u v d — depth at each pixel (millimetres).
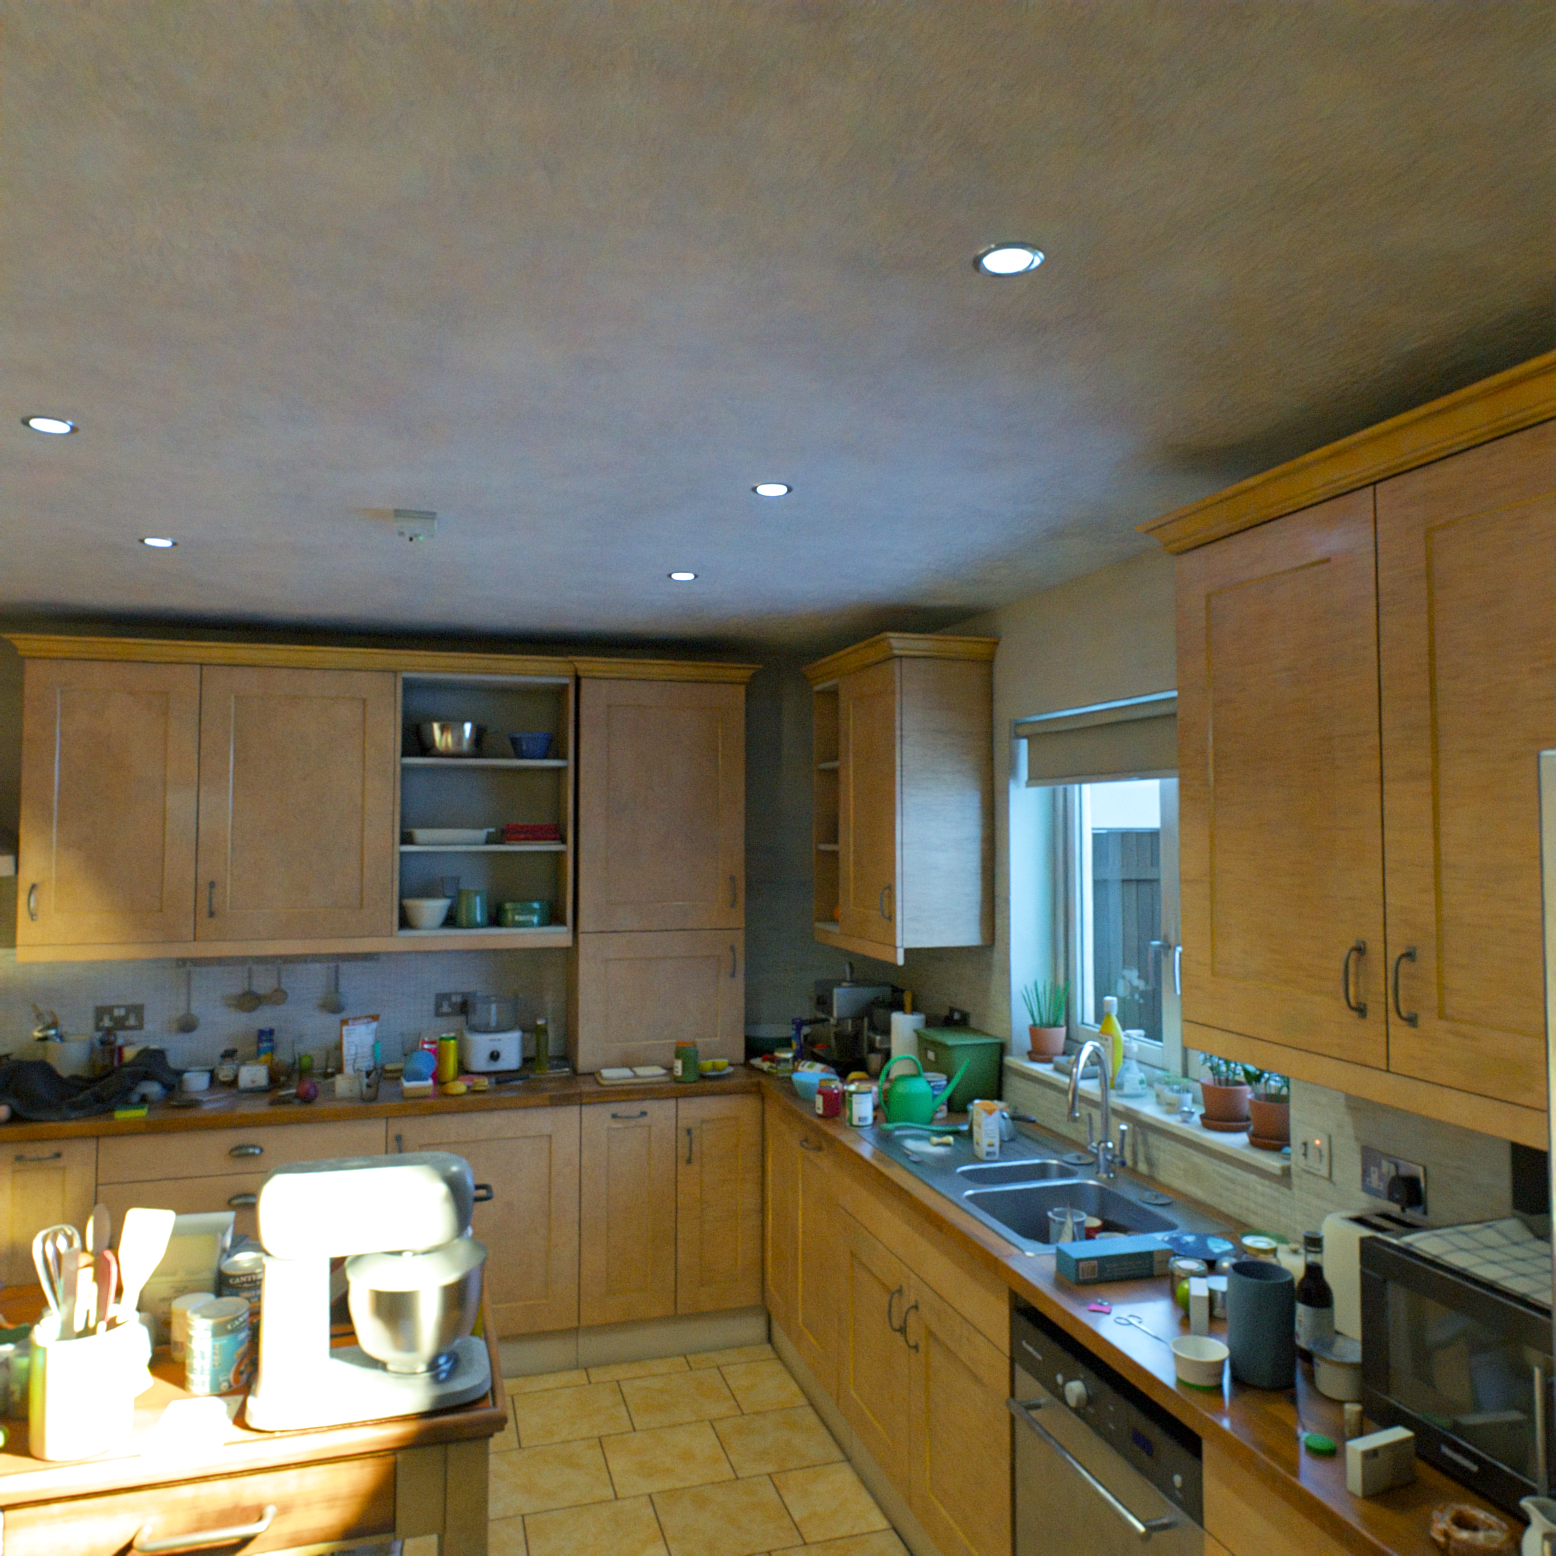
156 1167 3432
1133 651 2967
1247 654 2067
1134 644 2963
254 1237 3501
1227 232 1357
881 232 1358
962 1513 2505
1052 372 1775
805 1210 3552
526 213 1316
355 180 1249
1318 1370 1763
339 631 4126
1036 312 1568
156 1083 3633
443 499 2465
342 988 4159
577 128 1156
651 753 4172
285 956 4105
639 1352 3859
